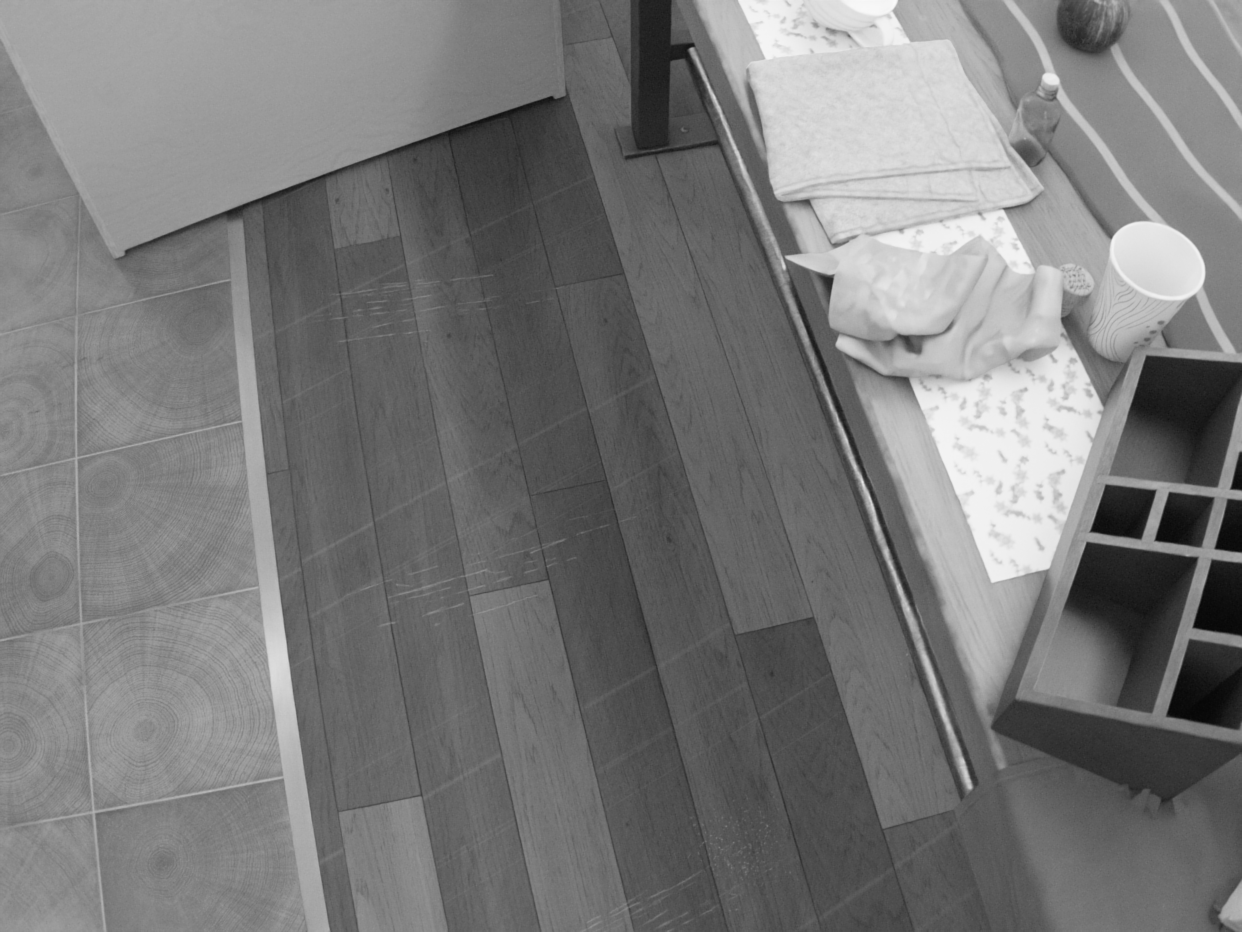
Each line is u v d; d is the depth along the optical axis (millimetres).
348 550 1951
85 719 1815
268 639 1877
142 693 1836
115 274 2231
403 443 2043
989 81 1169
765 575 1922
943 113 1122
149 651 1869
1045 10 1221
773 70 1141
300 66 2067
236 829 1735
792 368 2105
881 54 1151
